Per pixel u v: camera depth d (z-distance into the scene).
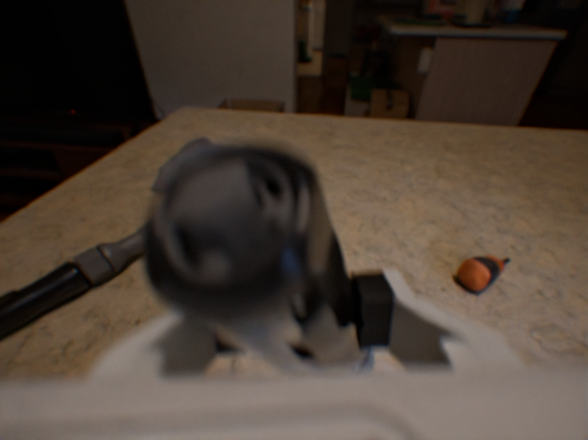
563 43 3.521
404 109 1.963
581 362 0.277
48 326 0.301
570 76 3.859
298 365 0.070
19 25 1.230
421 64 1.755
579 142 0.714
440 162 0.617
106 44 1.218
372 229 0.434
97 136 1.251
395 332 0.080
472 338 0.061
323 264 0.051
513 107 1.806
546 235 0.427
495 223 0.449
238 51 1.402
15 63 1.333
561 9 3.345
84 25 1.188
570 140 0.724
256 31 1.340
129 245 0.357
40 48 1.273
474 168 0.597
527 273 0.367
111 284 0.346
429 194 0.514
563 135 0.751
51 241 0.405
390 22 2.031
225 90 1.522
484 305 0.328
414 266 0.375
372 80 2.678
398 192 0.519
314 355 0.085
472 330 0.064
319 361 0.095
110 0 1.119
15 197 1.631
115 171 0.569
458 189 0.529
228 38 1.376
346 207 0.479
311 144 0.686
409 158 0.631
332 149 0.664
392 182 0.547
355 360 0.119
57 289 0.306
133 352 0.061
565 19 3.390
